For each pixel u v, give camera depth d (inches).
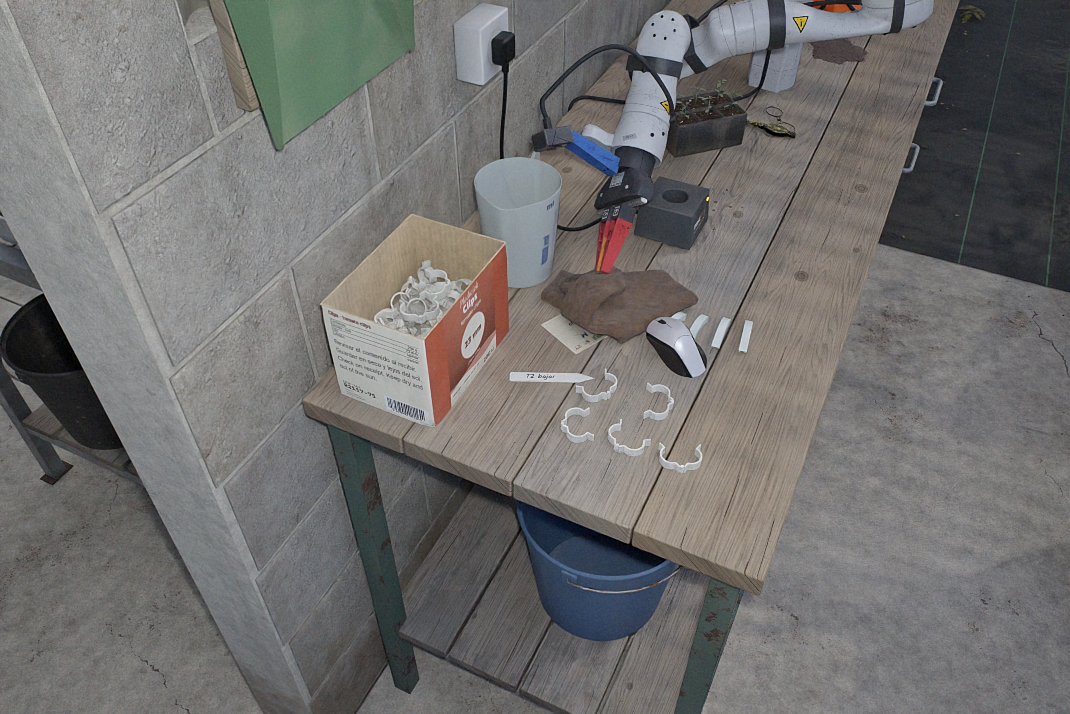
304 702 57.45
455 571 63.35
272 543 47.07
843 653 68.84
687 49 47.51
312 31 33.58
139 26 29.08
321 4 33.78
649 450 40.57
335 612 57.03
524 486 39.09
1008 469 82.10
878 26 45.88
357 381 41.65
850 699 66.17
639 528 37.45
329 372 44.23
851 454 83.39
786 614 71.27
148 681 67.14
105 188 29.89
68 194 29.77
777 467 39.85
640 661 58.40
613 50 71.96
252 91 33.67
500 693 66.48
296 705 58.79
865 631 70.19
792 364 44.67
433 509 67.26
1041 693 66.52
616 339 45.82
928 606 71.80
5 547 75.82
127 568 74.32
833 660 68.42
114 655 68.67
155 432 39.61
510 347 45.56
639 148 49.39
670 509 38.17
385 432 41.40
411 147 47.42
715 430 41.45
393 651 62.08
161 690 66.63
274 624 50.39
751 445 40.79
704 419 41.96
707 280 49.55
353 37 35.66
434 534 69.20
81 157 28.63
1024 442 84.48
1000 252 105.99
